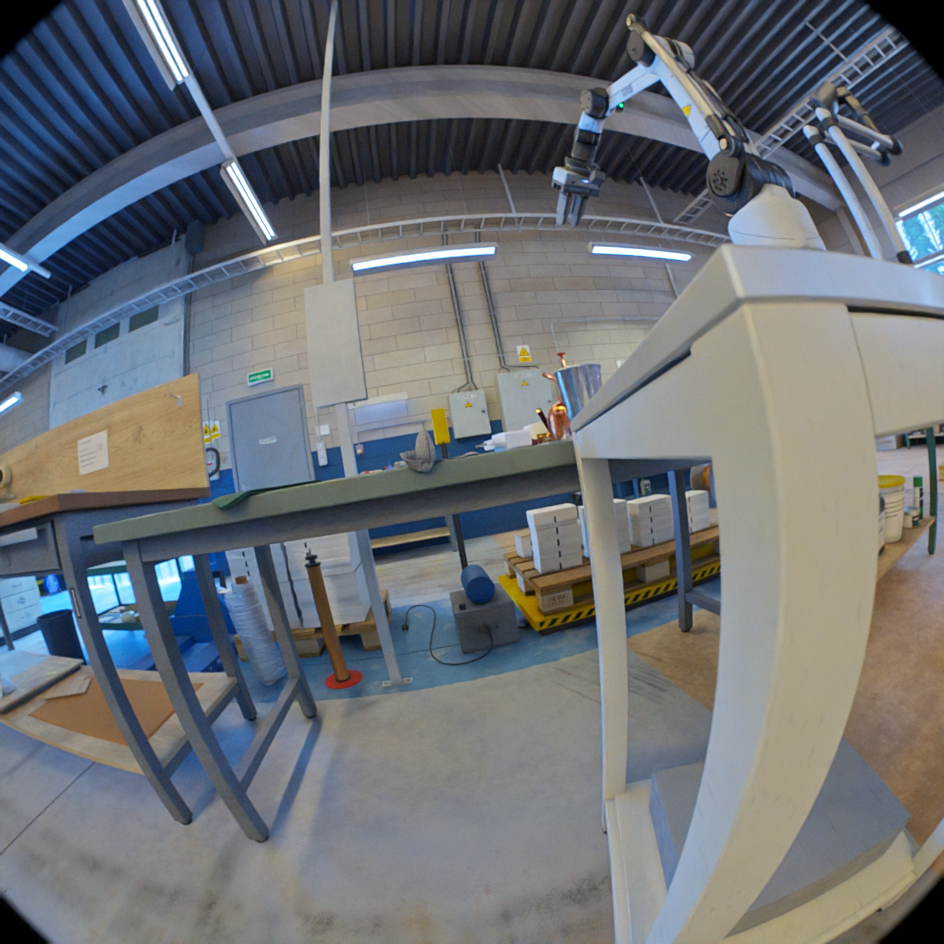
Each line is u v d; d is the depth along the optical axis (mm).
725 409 90
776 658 69
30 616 1814
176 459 1167
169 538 549
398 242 4445
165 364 4027
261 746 756
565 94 2693
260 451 4276
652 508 1911
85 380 3839
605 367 4727
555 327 4657
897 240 171
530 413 4416
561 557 1858
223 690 1015
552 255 4663
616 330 4750
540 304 4641
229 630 1901
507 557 2316
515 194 4616
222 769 554
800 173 3152
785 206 214
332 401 1369
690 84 203
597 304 4724
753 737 73
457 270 4526
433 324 4495
